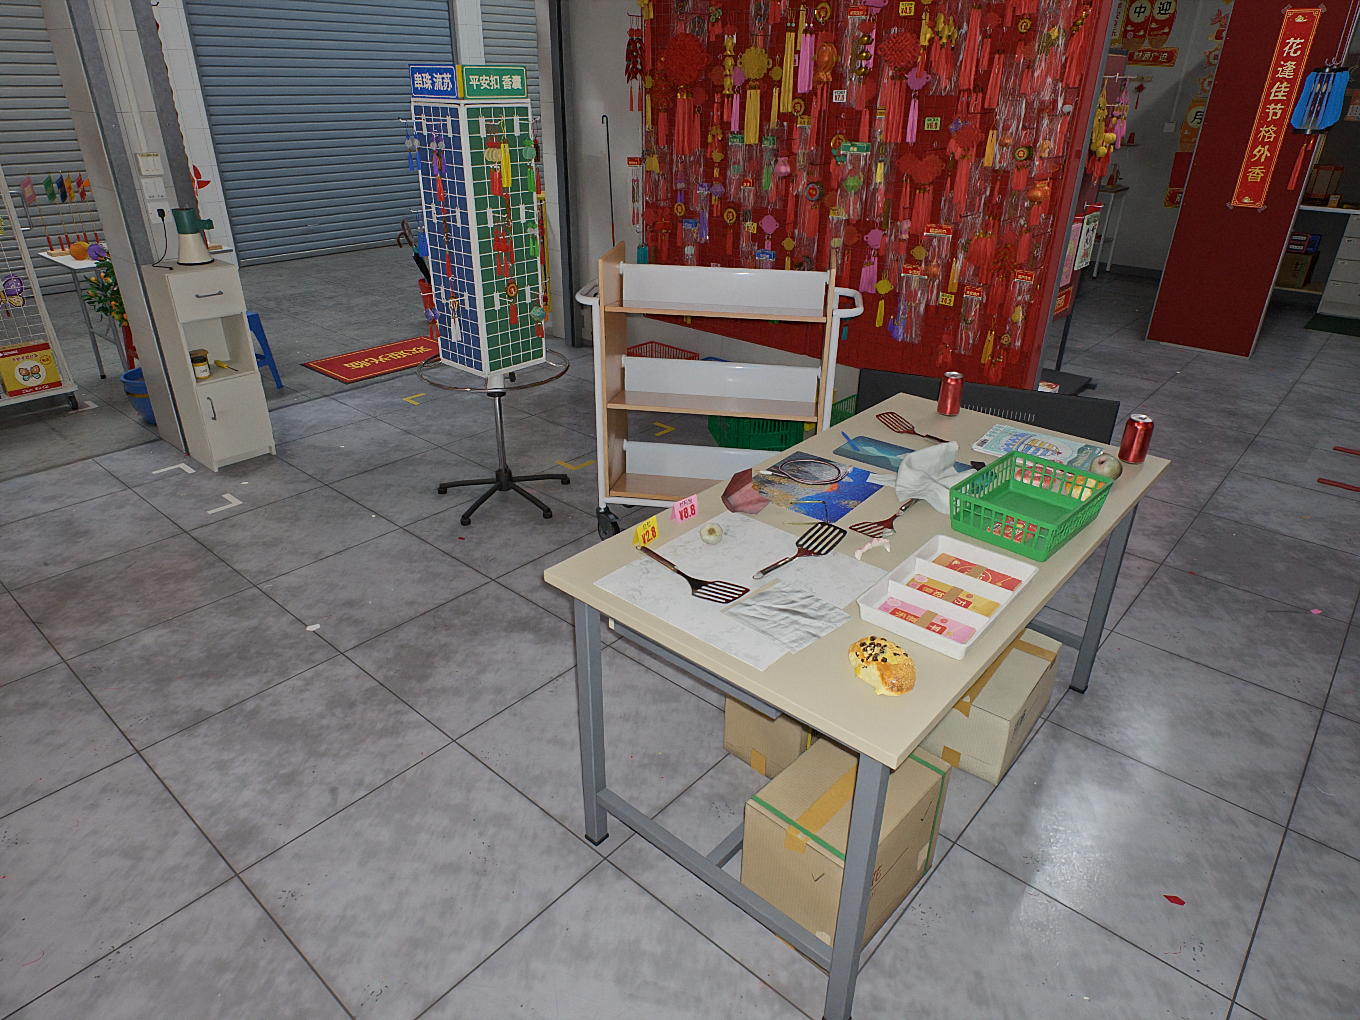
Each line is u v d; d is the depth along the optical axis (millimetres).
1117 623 2942
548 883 1973
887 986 1759
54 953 1803
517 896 1941
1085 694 2601
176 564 3219
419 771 2283
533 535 3453
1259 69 5203
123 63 3485
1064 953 1830
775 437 4047
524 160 3135
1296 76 5099
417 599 3025
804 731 2135
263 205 8052
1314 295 7317
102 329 6084
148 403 4381
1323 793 2250
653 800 2202
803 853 1699
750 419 3977
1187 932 1878
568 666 2694
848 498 2057
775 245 4596
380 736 2401
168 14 6964
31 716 2458
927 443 2378
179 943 1827
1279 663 2751
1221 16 7115
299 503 3683
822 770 1862
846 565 1775
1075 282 4988
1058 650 2436
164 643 2777
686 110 4405
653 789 2235
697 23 4408
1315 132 3090
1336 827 2148
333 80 8176
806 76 3958
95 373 5210
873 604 1638
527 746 2372
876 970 1790
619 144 5089
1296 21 5019
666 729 2440
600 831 2060
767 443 4052
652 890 1959
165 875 1980
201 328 3971
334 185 8485
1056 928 1883
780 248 4582
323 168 8355
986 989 1756
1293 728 2475
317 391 4966
